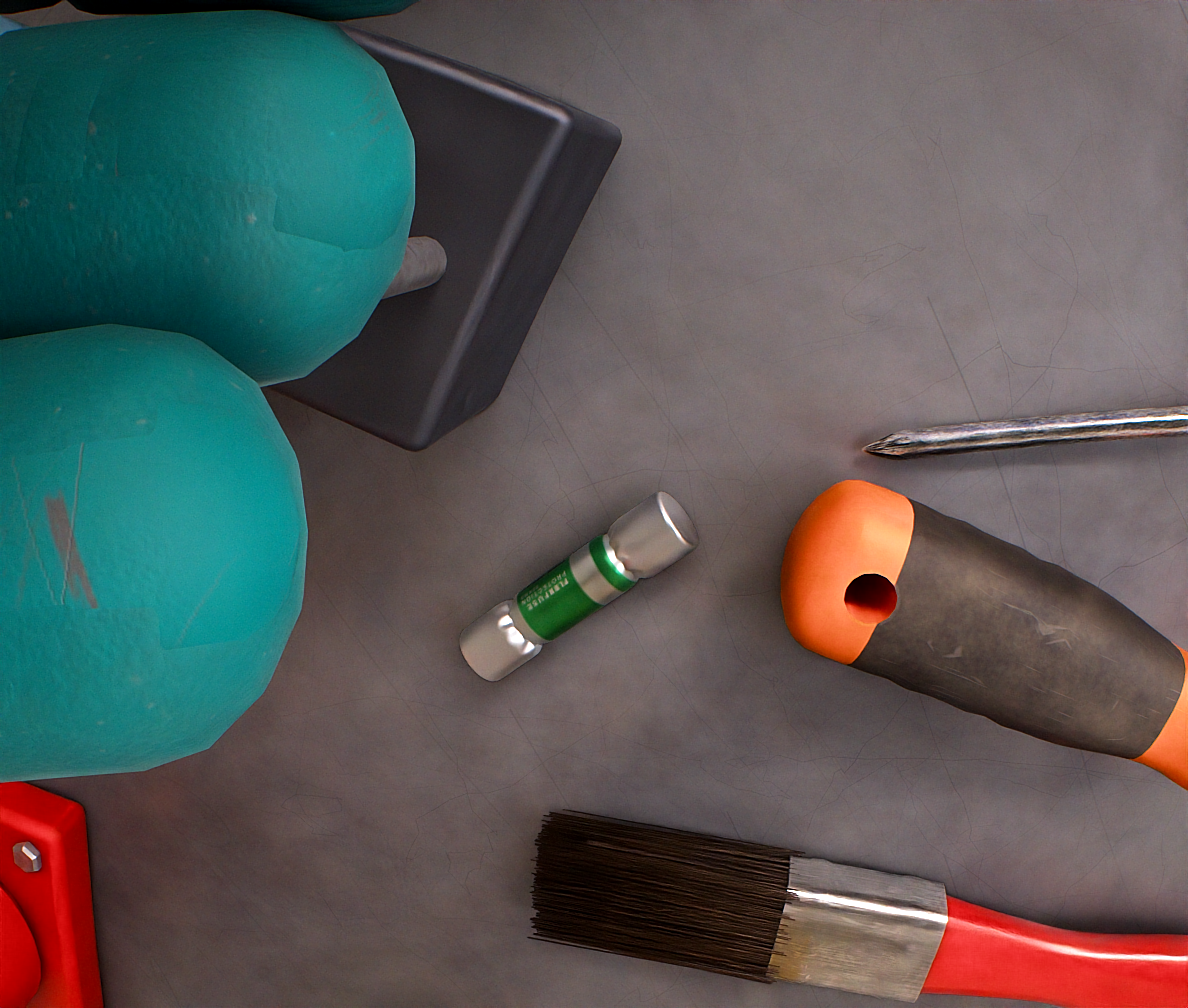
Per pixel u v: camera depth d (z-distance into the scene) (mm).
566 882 238
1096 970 229
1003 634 168
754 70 142
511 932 269
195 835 267
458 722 233
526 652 207
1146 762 186
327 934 281
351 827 257
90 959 297
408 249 120
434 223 129
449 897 265
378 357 142
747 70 142
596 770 235
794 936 233
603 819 243
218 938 290
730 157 152
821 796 230
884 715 215
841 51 137
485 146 121
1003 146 142
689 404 182
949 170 147
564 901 238
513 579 210
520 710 229
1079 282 154
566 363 181
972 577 165
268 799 256
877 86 140
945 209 152
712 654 213
